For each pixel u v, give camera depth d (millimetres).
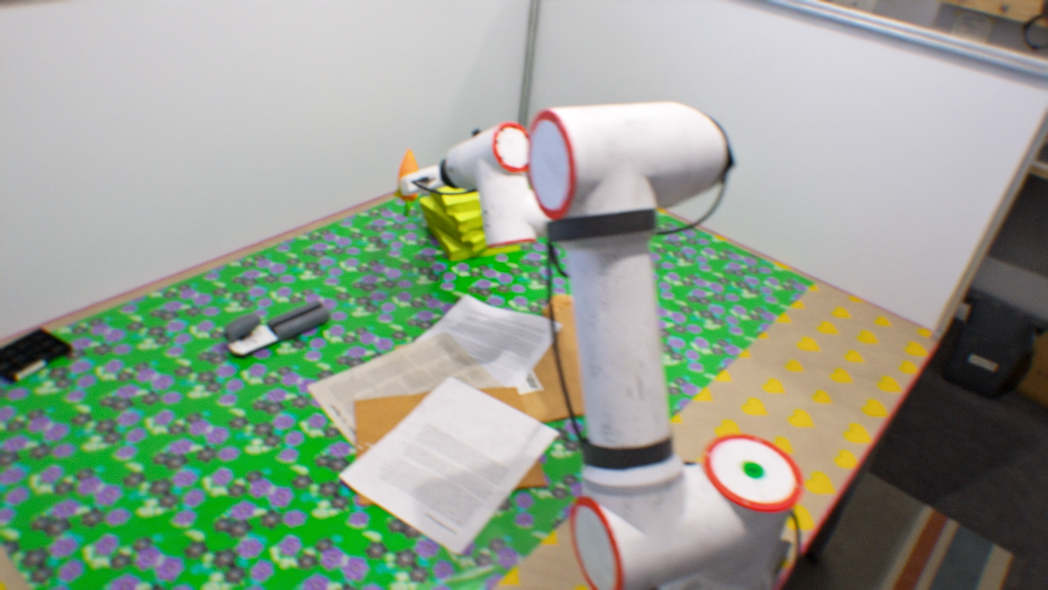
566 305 1491
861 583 1940
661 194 804
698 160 798
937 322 1564
